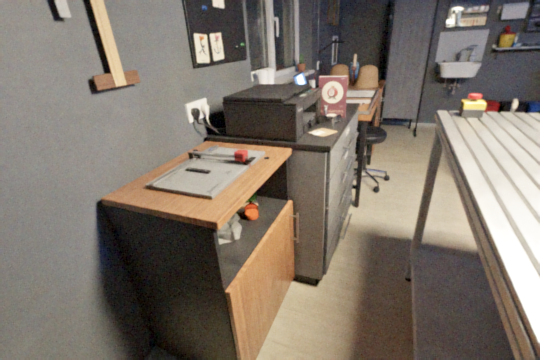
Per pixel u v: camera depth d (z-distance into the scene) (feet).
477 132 3.041
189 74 4.156
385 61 12.638
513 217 1.655
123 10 3.063
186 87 4.133
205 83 4.526
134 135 3.404
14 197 2.372
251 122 4.233
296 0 8.886
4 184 2.298
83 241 2.982
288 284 4.866
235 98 4.169
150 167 3.699
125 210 2.935
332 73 10.256
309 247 4.794
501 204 1.818
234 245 3.525
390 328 4.386
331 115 4.694
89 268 3.085
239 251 3.419
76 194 2.851
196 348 3.668
